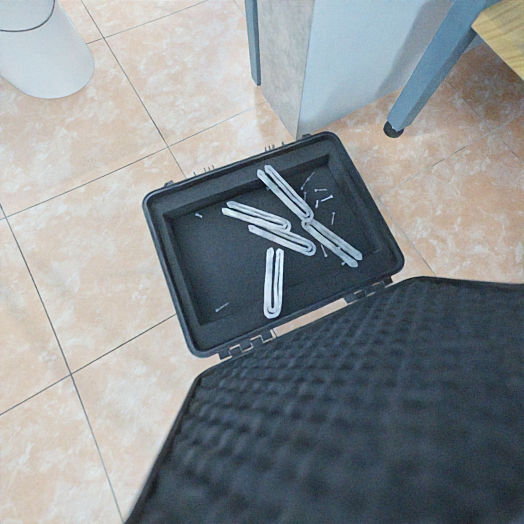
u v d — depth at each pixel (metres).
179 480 0.218
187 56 0.715
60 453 0.481
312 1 0.374
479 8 0.398
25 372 0.511
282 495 0.169
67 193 0.604
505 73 0.737
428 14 0.530
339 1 0.396
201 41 0.730
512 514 0.115
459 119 0.696
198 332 0.464
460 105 0.707
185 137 0.653
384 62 0.582
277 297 0.479
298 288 0.490
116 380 0.512
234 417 0.275
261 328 0.456
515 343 0.219
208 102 0.682
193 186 0.534
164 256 0.488
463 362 0.223
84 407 0.499
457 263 0.597
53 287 0.551
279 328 0.547
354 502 0.149
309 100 0.553
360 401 0.230
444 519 0.126
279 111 0.652
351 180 0.550
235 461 0.210
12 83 0.633
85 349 0.524
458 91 0.719
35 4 0.528
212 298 0.520
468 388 0.198
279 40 0.494
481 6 0.395
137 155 0.636
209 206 0.569
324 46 0.451
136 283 0.559
